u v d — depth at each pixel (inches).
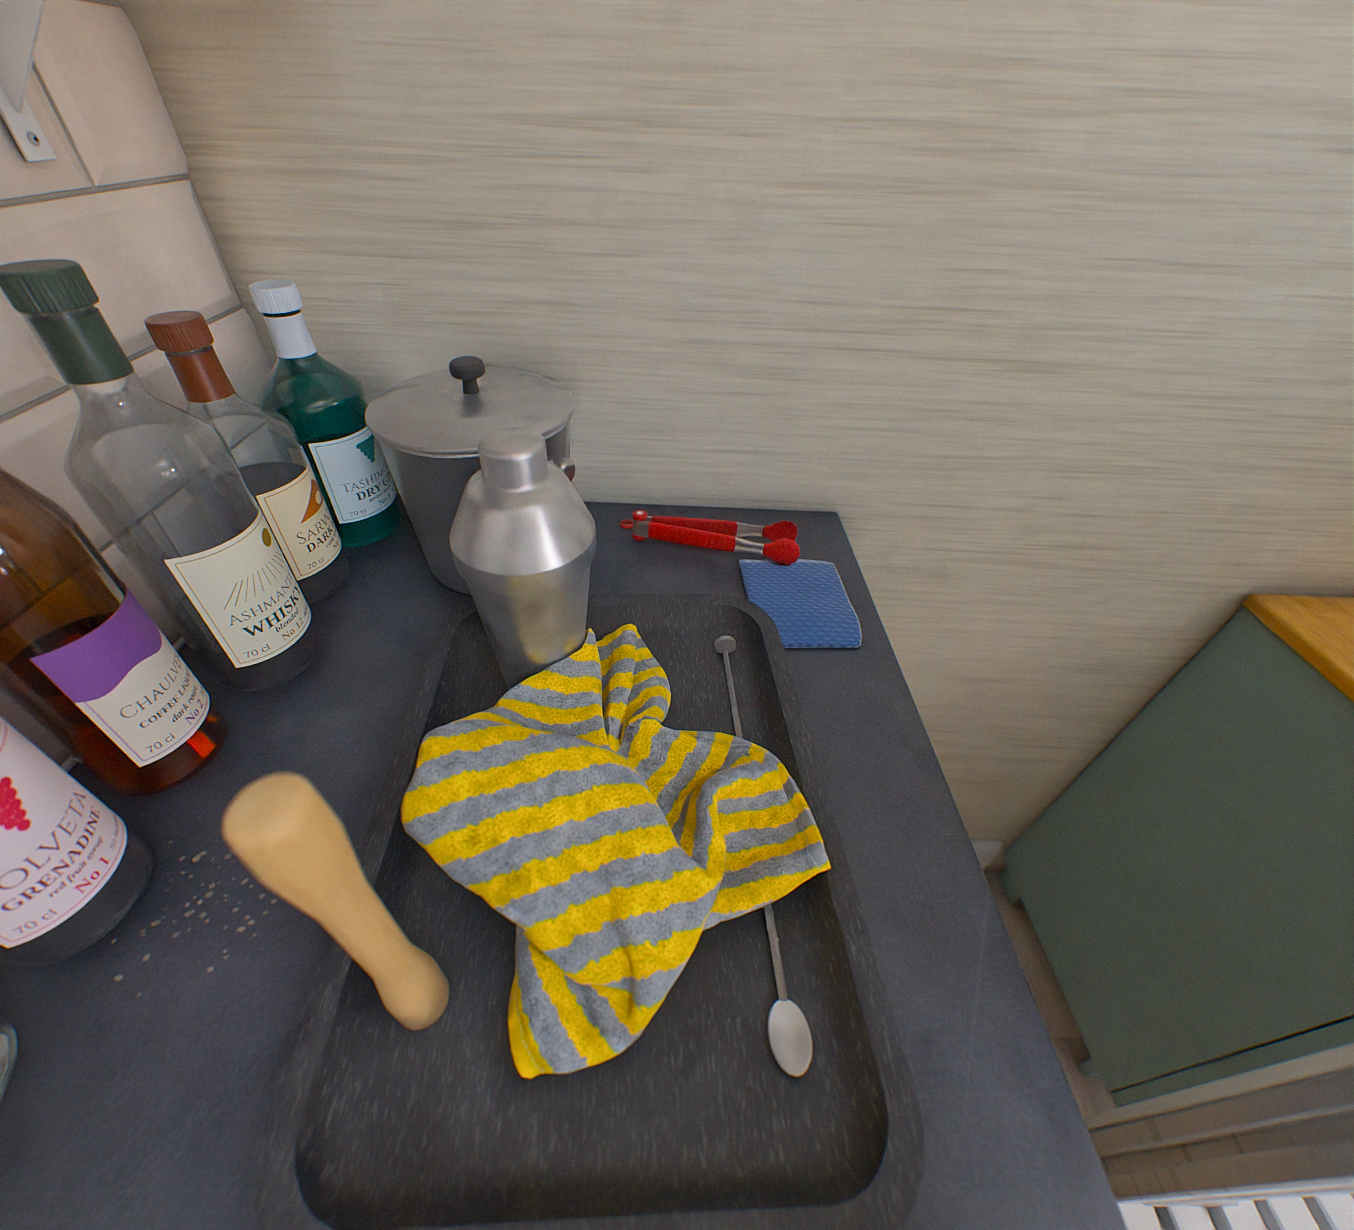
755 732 16.47
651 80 16.54
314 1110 9.68
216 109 17.30
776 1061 10.80
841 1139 9.89
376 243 19.50
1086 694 33.65
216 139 17.78
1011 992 11.89
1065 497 25.07
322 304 20.85
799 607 20.46
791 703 16.34
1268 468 23.85
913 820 14.73
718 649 18.72
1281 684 26.74
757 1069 10.71
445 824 11.06
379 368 22.33
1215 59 15.87
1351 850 23.84
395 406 17.88
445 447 16.29
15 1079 10.42
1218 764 29.52
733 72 16.37
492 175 18.15
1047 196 18.03
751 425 23.36
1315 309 19.88
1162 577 27.78
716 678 17.99
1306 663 25.76
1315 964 24.94
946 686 33.59
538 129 17.36
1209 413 22.41
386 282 20.30
